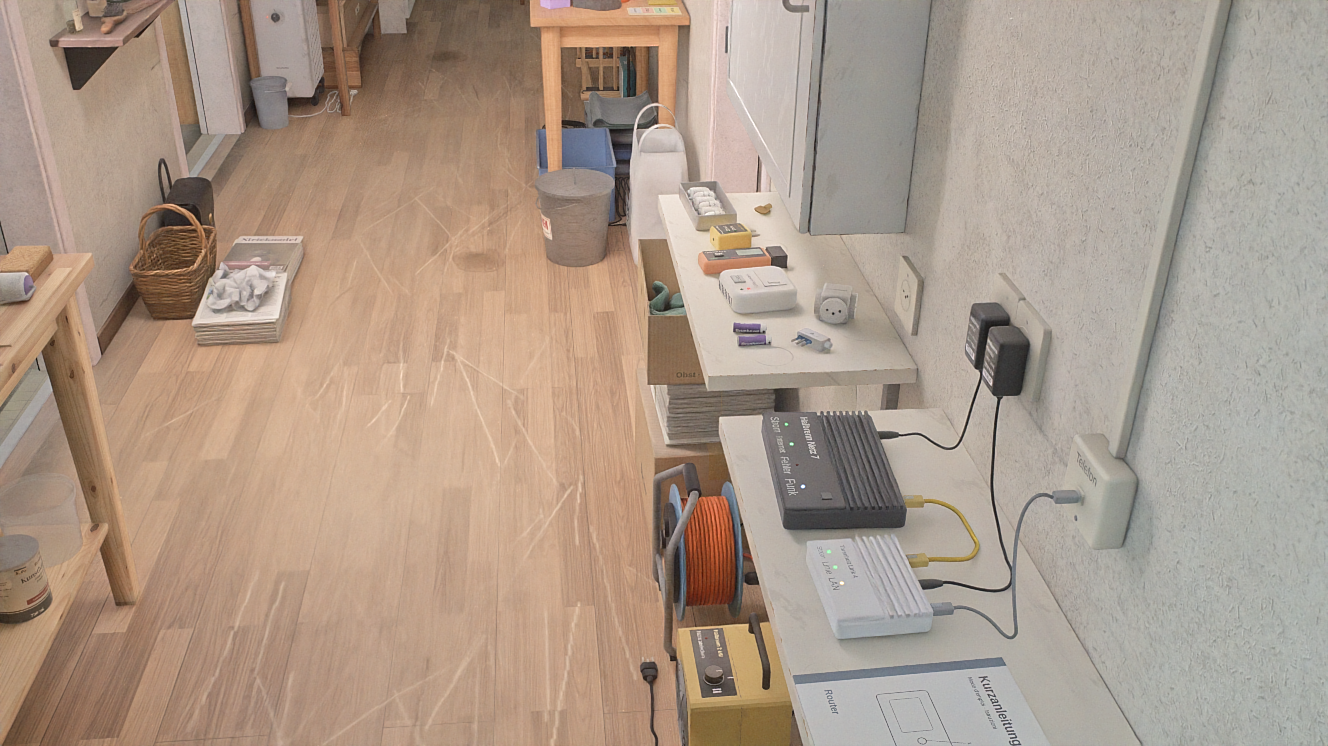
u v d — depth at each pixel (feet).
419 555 8.903
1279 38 2.824
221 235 14.104
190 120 17.686
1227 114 3.048
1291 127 2.792
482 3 24.935
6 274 6.751
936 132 5.274
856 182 5.627
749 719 6.665
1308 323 2.757
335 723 7.439
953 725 3.656
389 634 8.150
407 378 11.207
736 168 12.043
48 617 7.167
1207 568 3.222
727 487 8.036
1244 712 3.074
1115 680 3.779
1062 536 4.131
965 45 4.879
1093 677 3.863
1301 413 2.795
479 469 9.903
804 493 4.531
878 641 3.998
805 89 5.472
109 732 7.351
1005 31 4.460
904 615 3.977
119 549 8.140
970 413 4.729
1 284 6.715
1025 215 4.341
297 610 8.351
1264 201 2.907
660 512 8.358
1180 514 3.350
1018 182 4.393
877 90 5.424
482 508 9.428
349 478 9.765
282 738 7.326
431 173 16.024
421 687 7.718
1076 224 3.931
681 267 6.610
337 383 11.109
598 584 8.637
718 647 6.974
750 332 5.924
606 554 8.941
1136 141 3.516
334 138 17.236
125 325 12.071
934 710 3.709
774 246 6.681
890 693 3.771
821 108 5.438
